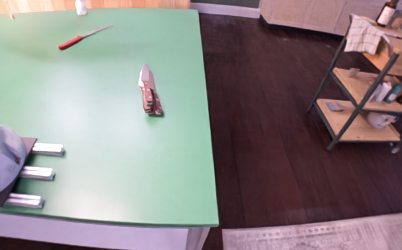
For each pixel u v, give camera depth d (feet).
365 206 4.001
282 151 4.935
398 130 5.802
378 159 4.930
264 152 4.882
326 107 5.449
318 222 3.757
